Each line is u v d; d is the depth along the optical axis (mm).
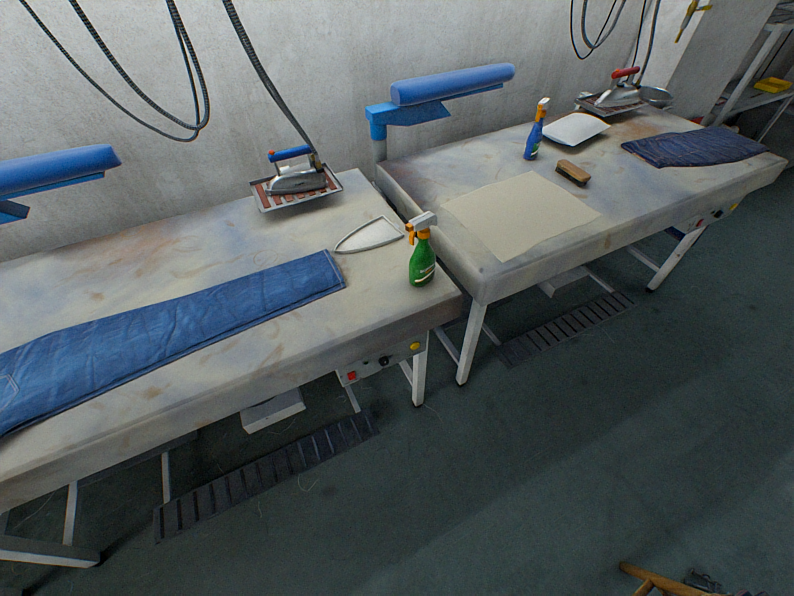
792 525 1321
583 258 1190
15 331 937
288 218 1240
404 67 1576
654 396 1666
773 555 1263
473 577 1242
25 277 1073
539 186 1336
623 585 1218
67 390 809
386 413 1641
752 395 1658
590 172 1394
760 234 2412
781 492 1393
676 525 1329
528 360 1808
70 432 755
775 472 1440
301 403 1439
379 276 1042
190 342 891
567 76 2015
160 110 973
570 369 1769
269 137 1522
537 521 1347
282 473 1411
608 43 1986
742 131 3019
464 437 1561
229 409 868
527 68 1862
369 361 1043
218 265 1089
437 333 1733
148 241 1173
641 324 1940
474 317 1300
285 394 1452
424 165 1459
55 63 1096
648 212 1216
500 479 1446
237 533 1344
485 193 1313
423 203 1281
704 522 1333
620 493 1403
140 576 1265
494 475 1457
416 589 1224
